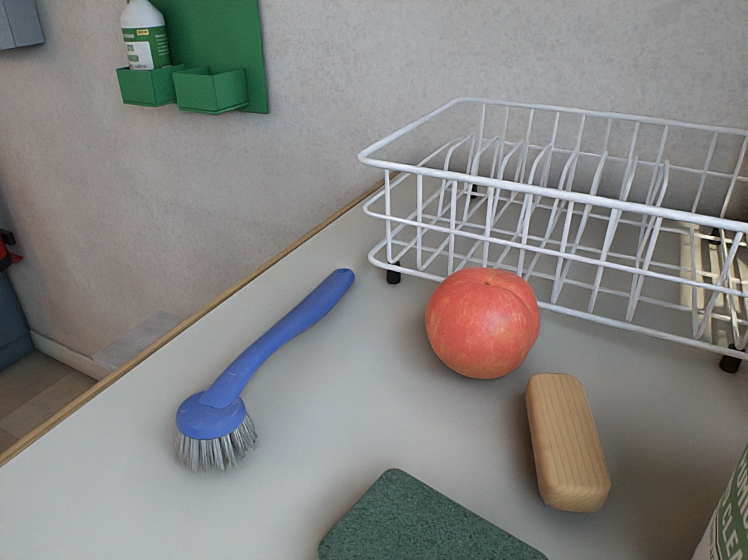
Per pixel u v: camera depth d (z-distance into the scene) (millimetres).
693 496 296
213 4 829
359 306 471
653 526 280
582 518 286
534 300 366
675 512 287
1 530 279
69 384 1699
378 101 785
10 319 1742
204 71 886
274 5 790
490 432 342
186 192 1084
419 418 354
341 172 878
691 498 295
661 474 310
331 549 240
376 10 721
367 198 688
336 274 491
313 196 930
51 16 1031
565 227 386
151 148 1072
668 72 593
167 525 285
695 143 614
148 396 373
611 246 567
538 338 428
